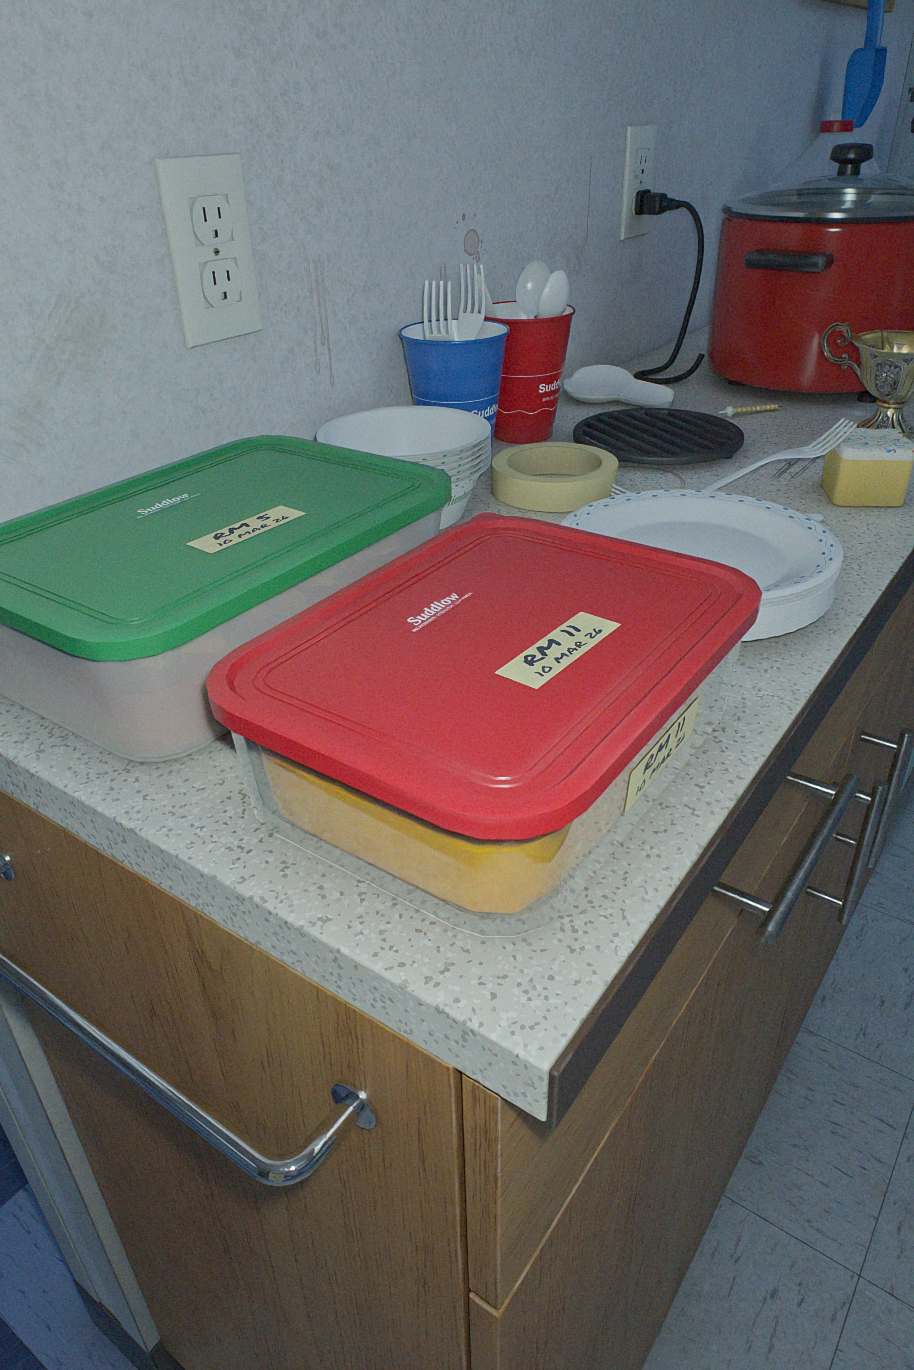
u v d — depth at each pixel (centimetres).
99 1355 103.5
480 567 48.9
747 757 46.0
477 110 81.0
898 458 71.3
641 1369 92.6
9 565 48.8
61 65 51.4
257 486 58.1
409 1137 39.9
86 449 59.5
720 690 51.2
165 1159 63.9
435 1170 39.9
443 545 51.3
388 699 38.2
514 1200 39.9
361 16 67.5
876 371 84.6
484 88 80.9
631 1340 81.0
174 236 59.7
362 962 35.6
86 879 48.9
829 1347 102.3
